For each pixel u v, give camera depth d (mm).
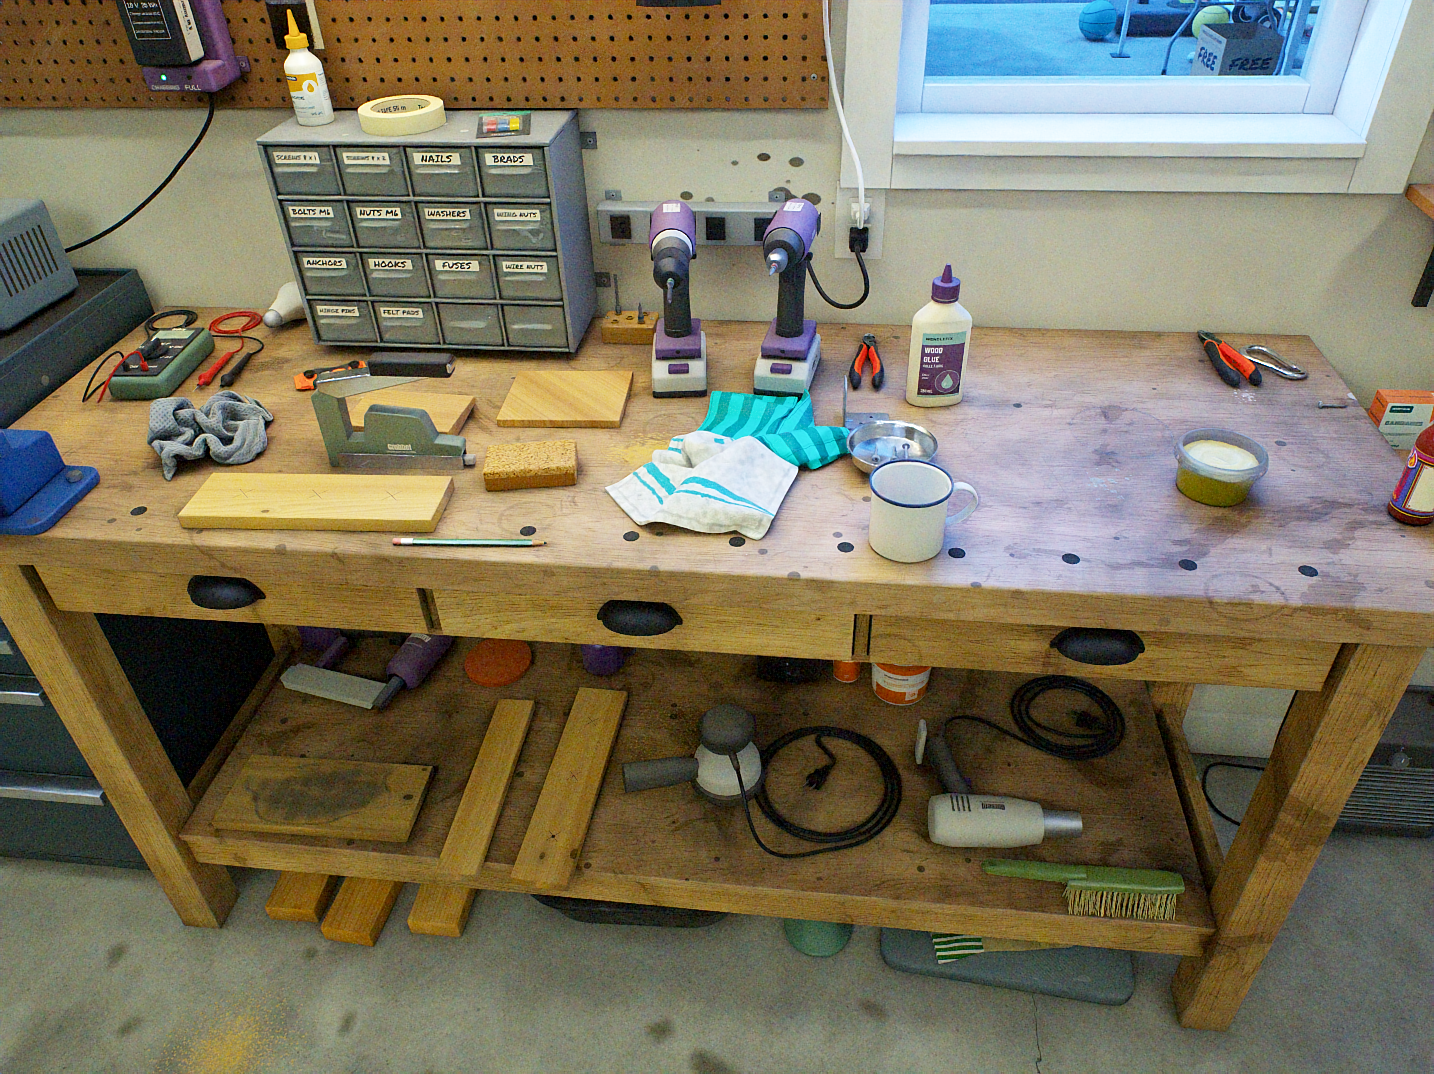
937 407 1368
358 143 1347
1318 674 1157
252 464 1307
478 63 1399
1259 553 1101
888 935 1706
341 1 1373
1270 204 1405
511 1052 1598
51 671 1418
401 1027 1635
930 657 1215
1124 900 1474
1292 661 1151
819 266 1538
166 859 1670
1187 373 1420
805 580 1096
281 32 1379
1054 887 1523
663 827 1630
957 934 1694
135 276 1656
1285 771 1273
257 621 1322
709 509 1147
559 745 1749
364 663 1953
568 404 1381
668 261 1224
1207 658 1164
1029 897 1511
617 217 1490
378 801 1666
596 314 1631
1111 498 1190
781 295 1380
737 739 1603
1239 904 1399
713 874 1559
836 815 1639
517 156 1326
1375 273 1443
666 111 1431
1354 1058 1551
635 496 1210
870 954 1710
